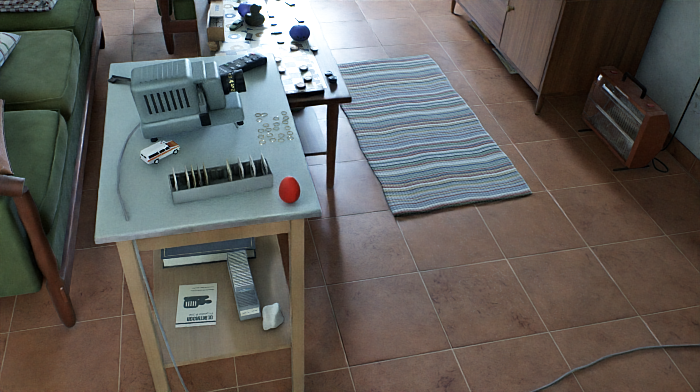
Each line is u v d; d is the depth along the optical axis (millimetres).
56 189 1919
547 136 2903
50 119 2098
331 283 2164
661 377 1933
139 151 1443
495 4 3197
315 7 3859
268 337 1669
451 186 2586
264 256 1892
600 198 2578
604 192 2609
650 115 2495
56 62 2360
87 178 2531
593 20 2687
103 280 2129
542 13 2777
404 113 2989
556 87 2876
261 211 1306
